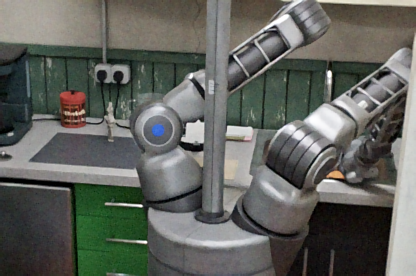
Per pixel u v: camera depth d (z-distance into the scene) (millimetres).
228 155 2834
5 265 2809
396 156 2869
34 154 2793
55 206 2695
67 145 2891
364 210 2579
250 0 2968
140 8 3040
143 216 2705
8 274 2821
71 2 3072
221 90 1677
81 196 2712
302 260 2677
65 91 3209
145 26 3062
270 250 1734
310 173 1648
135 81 3150
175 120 1826
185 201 1825
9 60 2774
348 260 2651
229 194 1935
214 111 1691
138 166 1870
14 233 2757
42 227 2732
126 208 2703
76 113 3068
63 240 2738
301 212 1706
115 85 3168
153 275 1805
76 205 2727
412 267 1463
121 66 3098
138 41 3088
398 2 2583
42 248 2762
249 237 1708
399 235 1444
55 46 3133
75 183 2698
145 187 1861
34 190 2685
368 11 2920
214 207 1774
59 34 3125
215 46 1640
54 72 3186
